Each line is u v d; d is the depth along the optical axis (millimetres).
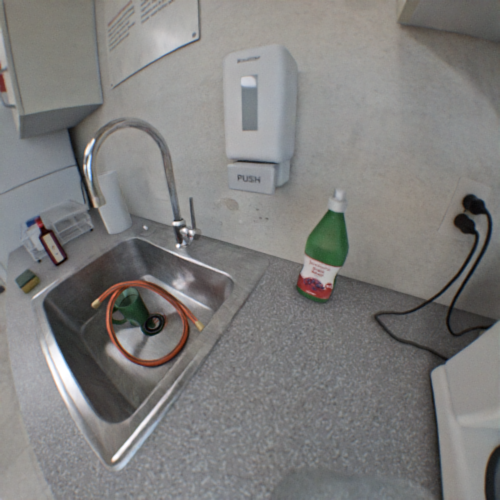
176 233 489
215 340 280
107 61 369
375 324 285
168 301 518
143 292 585
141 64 333
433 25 84
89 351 373
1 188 432
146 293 582
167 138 444
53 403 146
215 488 106
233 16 204
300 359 250
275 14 180
